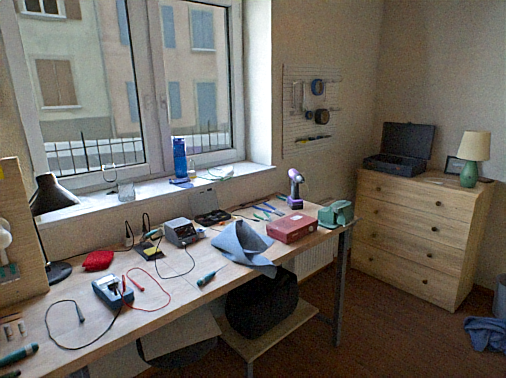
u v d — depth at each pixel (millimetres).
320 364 1891
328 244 2653
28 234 1083
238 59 2055
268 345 1815
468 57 2263
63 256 1390
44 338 945
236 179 1916
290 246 1464
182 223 1511
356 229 2726
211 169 2061
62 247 1379
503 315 2201
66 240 1384
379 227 2559
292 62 2058
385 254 2571
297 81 2095
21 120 1385
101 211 1427
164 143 1840
